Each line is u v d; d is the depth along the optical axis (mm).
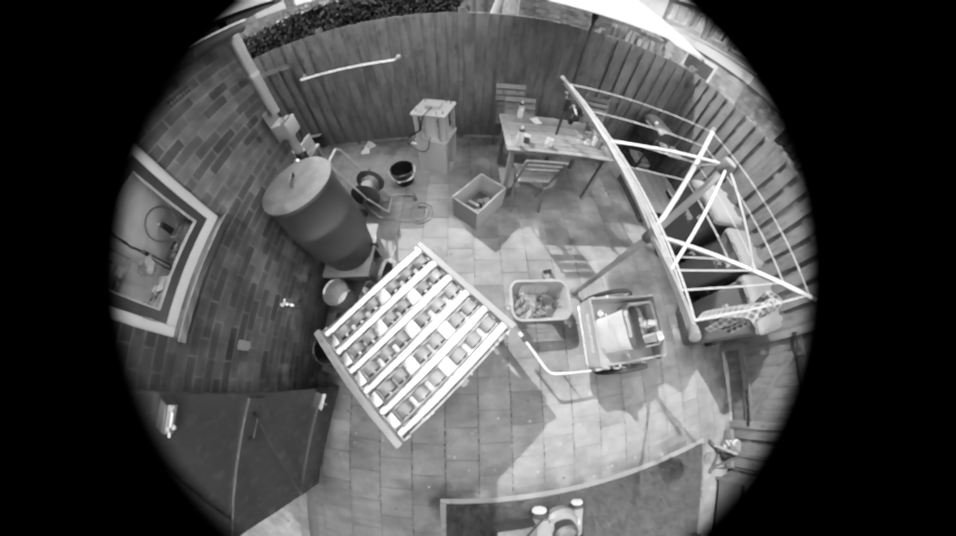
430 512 1364
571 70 2157
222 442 616
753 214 1420
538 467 1532
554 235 2485
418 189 2762
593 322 1572
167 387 500
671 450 1464
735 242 1346
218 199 855
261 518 705
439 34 1841
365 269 1926
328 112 2627
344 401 1745
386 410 1083
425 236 2460
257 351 1155
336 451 1550
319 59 1888
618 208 2706
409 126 3039
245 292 1096
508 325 1277
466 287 1395
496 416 1729
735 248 1346
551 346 1975
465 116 2920
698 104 1791
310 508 1272
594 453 1551
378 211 2614
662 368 1837
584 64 2047
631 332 1289
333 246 1491
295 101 2358
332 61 1956
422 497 1423
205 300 799
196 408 520
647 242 1151
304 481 1190
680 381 1758
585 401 1757
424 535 1261
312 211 1189
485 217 2469
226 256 948
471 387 1832
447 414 1735
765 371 1189
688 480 1264
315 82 2160
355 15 1743
